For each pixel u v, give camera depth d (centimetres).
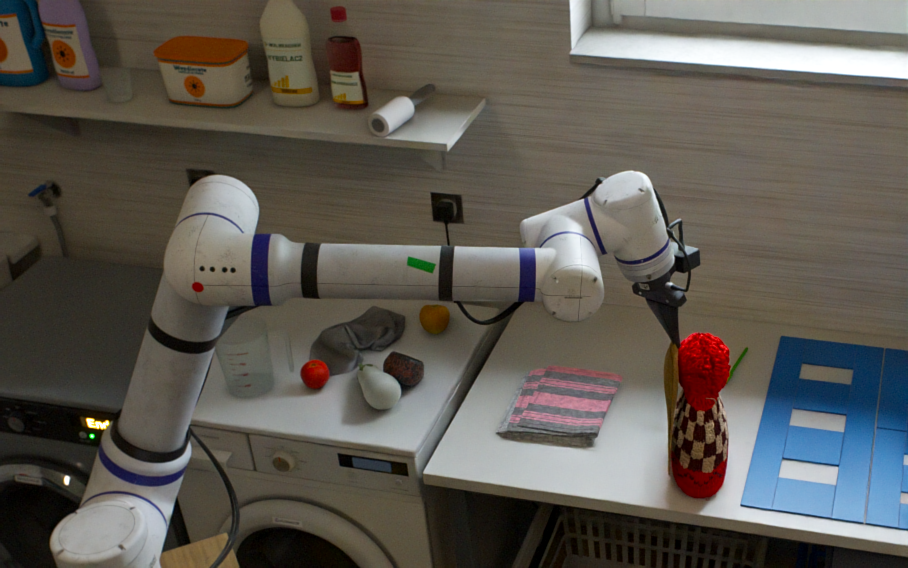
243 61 267.6
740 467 243.8
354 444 253.2
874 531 228.0
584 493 238.4
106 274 310.5
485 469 244.9
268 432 257.3
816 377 268.1
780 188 266.7
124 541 209.6
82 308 297.4
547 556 324.2
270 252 187.3
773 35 263.9
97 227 320.4
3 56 276.1
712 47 258.0
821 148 259.1
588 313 195.7
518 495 241.5
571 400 259.0
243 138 293.2
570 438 250.2
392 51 270.4
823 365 271.2
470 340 282.7
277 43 259.6
